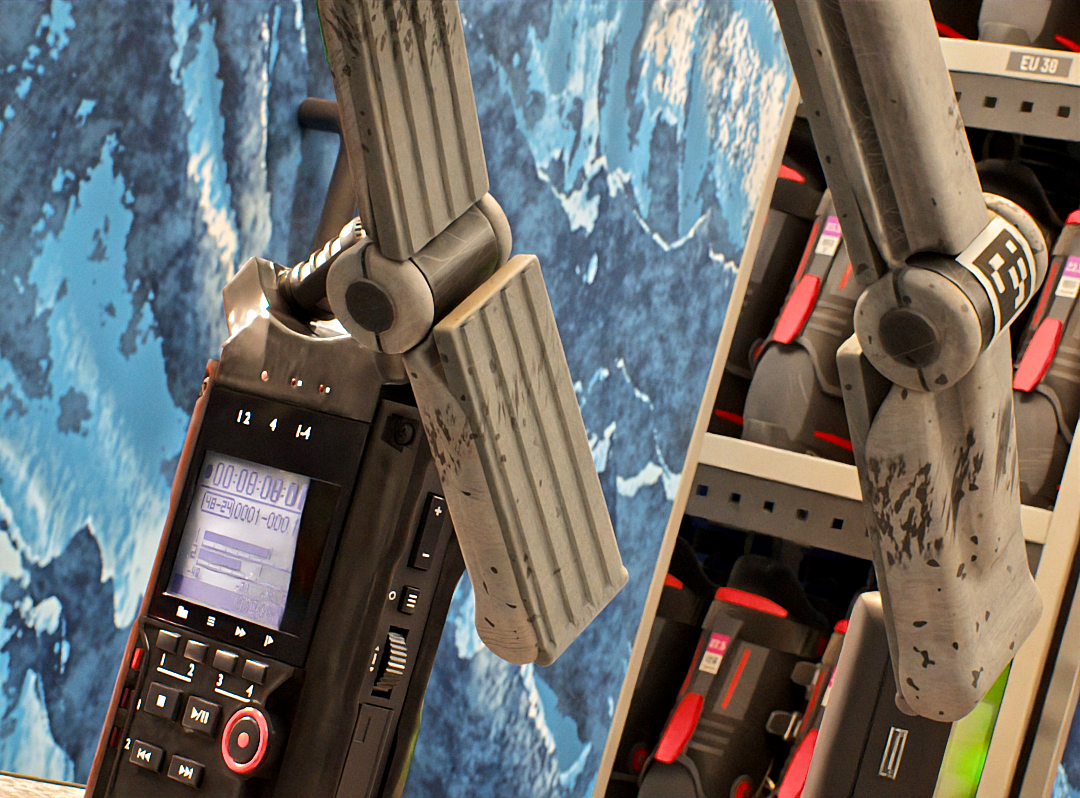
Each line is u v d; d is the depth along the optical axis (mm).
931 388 403
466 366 448
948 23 3303
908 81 391
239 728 596
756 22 2400
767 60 2418
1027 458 3045
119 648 2023
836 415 3272
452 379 449
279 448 610
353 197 2022
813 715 3165
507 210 2227
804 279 3277
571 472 471
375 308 448
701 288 2406
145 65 1955
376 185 438
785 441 3244
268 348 620
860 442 415
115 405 1985
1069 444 3052
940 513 415
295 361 613
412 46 435
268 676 595
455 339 445
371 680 593
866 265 400
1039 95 3105
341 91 432
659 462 2405
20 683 1966
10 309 1909
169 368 2014
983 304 400
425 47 438
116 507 2001
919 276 397
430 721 2260
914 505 415
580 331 2309
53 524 1964
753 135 2421
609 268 2321
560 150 2258
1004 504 422
